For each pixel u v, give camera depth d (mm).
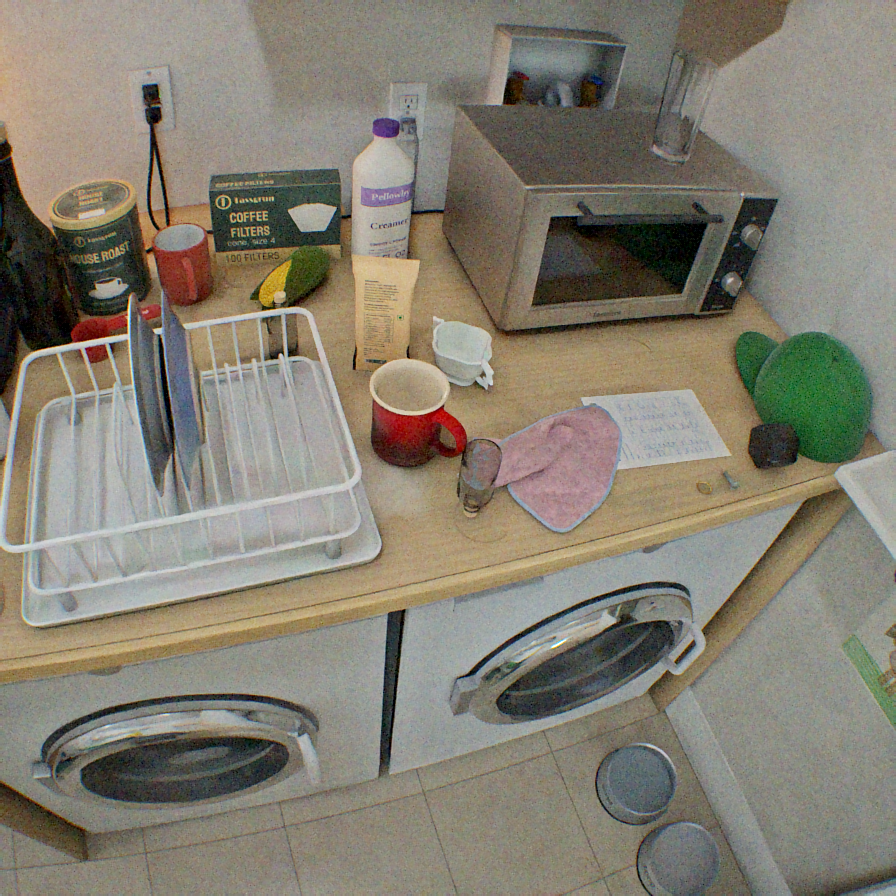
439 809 1417
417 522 729
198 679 810
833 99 872
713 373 962
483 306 1006
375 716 1100
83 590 618
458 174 995
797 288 1043
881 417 917
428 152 1227
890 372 887
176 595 631
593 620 992
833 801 1074
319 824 1362
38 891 1140
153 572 603
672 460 830
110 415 779
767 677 1253
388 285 766
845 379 844
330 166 1185
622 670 1277
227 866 1267
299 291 938
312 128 1118
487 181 890
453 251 1104
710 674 1449
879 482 750
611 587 999
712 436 868
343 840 1344
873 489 741
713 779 1443
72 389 735
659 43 1178
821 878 1100
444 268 1066
